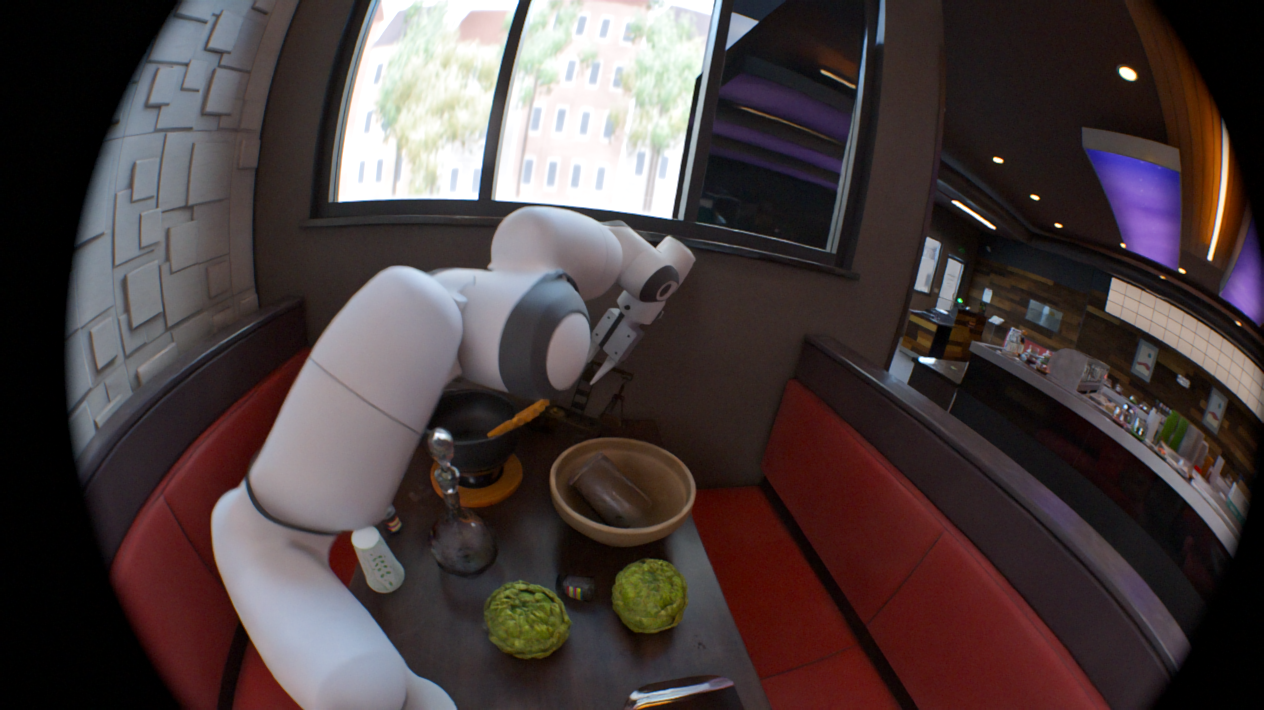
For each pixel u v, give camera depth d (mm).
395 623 385
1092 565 237
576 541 672
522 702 342
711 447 1276
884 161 1009
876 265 1152
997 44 1027
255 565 111
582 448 777
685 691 402
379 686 112
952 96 1955
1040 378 1509
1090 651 152
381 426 192
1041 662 232
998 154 2509
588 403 1105
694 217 1010
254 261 648
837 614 819
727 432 1267
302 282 738
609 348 813
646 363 1097
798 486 1082
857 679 607
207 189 345
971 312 5156
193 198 299
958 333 5370
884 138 977
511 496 746
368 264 792
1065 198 2382
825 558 904
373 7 516
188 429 279
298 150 588
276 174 584
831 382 1036
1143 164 621
